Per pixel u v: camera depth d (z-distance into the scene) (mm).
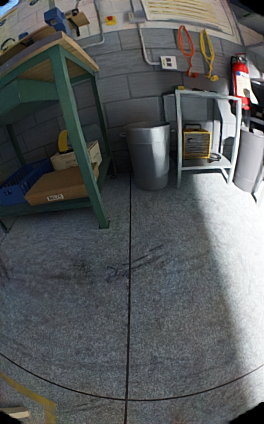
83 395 175
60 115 916
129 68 693
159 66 667
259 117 671
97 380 231
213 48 468
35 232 828
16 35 309
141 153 795
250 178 713
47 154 1128
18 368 209
